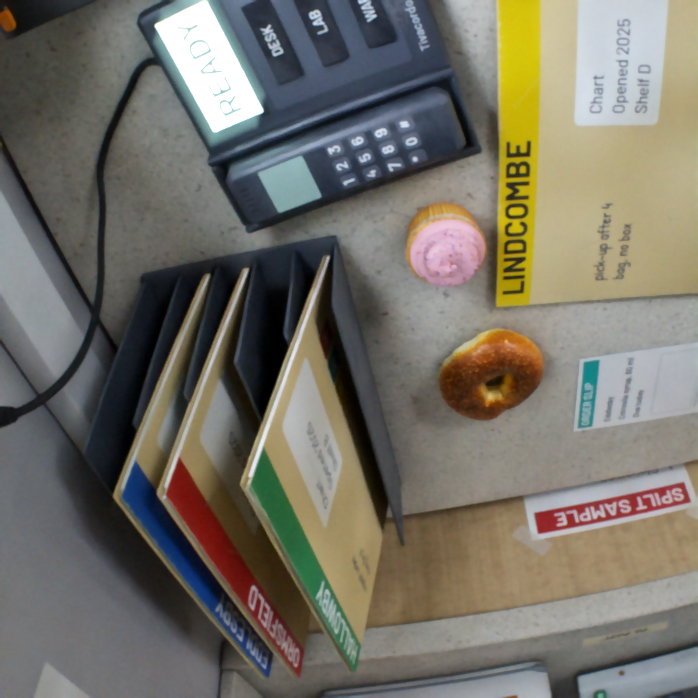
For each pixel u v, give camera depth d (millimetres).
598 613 633
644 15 399
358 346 563
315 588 479
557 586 703
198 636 669
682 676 665
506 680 671
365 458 623
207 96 426
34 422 478
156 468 434
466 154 447
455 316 586
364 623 606
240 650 538
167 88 449
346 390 570
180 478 405
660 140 463
